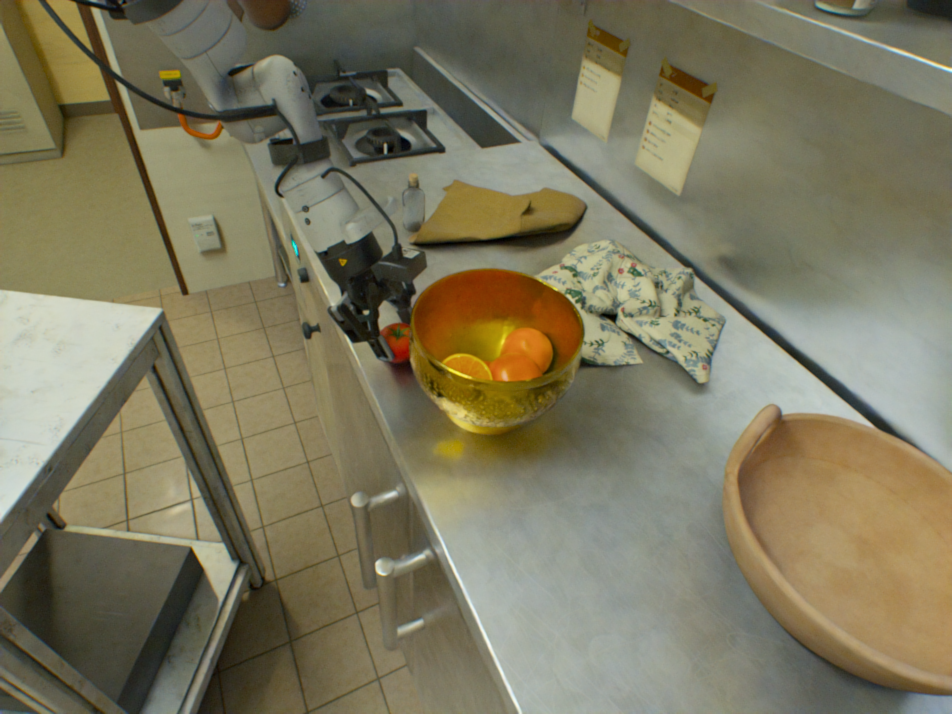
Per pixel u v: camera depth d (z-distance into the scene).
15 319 0.774
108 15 1.488
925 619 0.569
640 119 1.045
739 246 0.919
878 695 0.534
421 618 0.843
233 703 1.183
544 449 0.710
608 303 0.868
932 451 0.731
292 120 0.626
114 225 2.367
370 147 1.599
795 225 0.822
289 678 1.223
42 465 0.619
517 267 0.982
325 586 1.367
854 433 0.638
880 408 0.778
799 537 0.634
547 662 0.534
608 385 0.796
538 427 0.734
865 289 0.755
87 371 0.718
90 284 2.092
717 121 0.897
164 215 1.877
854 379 0.801
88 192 2.533
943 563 0.589
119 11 0.515
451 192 1.137
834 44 0.503
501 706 0.550
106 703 0.784
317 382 1.409
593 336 0.855
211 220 1.922
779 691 0.531
